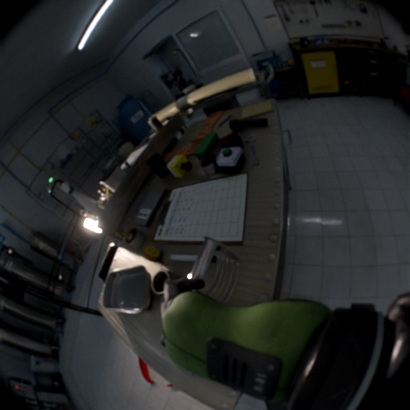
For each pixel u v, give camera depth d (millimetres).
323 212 942
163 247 443
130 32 1599
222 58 2055
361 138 1003
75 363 1077
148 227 534
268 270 269
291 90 1885
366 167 866
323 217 925
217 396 153
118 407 548
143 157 712
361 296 521
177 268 376
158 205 568
